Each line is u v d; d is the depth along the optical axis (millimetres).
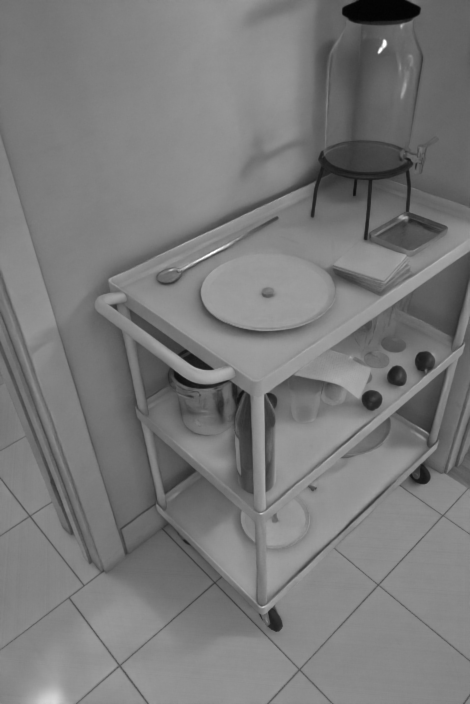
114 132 1019
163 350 924
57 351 1137
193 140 1144
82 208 1044
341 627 1463
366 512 1533
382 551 1617
